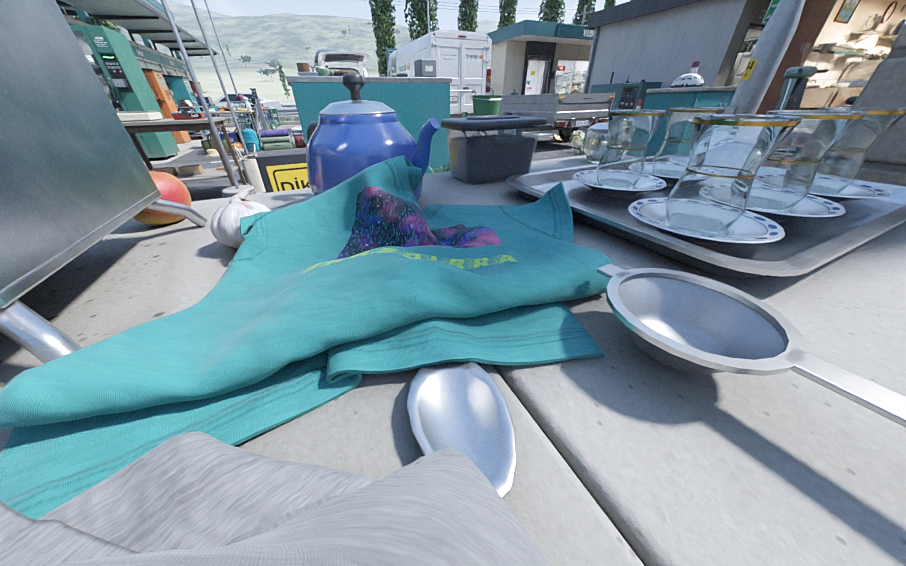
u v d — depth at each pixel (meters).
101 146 0.211
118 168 0.224
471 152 0.423
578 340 0.152
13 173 0.144
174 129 2.524
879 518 0.090
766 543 0.086
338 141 0.282
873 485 0.098
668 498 0.096
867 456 0.106
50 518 0.086
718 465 0.104
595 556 0.084
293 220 0.246
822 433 0.113
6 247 0.132
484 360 0.136
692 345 0.148
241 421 0.116
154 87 6.516
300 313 0.137
